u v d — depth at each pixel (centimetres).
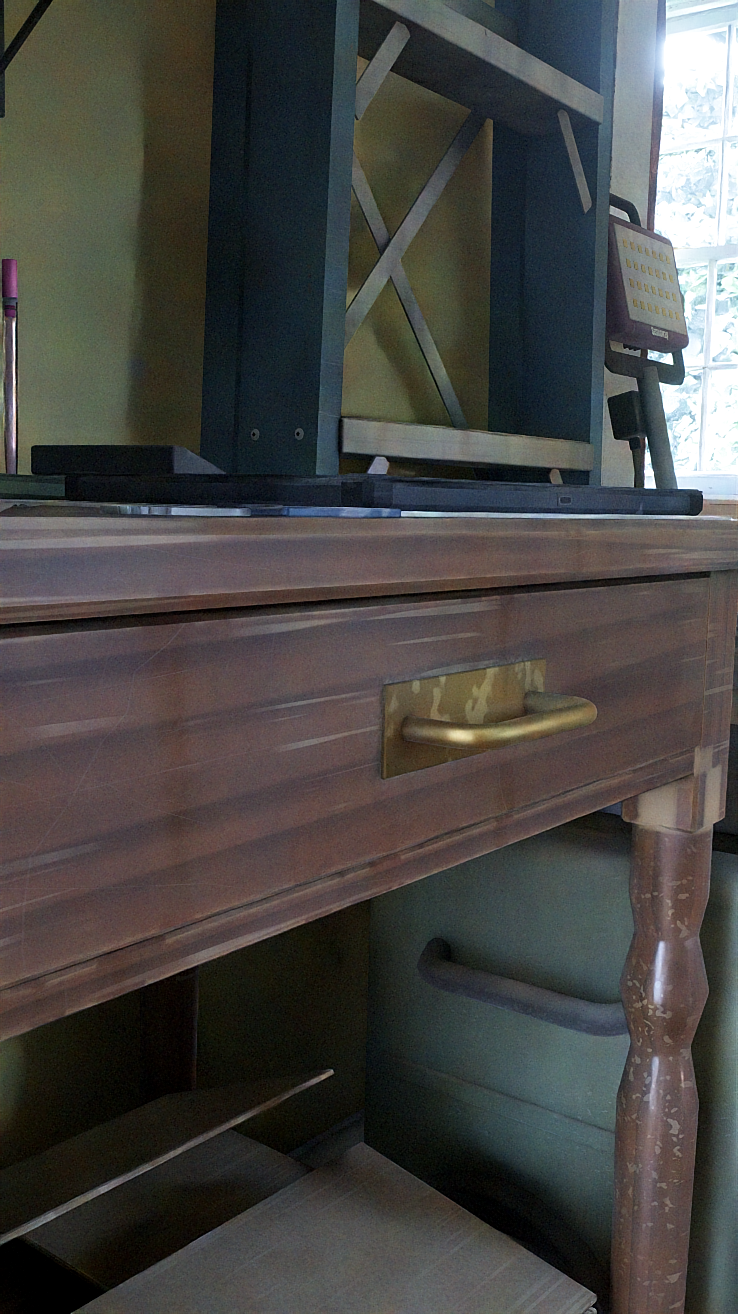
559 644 48.2
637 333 124.7
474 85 101.2
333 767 37.7
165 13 86.8
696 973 63.4
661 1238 64.5
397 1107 85.5
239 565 31.1
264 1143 106.4
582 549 45.2
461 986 76.3
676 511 61.2
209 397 90.3
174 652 32.1
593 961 75.5
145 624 31.3
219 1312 58.9
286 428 86.0
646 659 54.6
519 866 78.2
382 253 103.3
